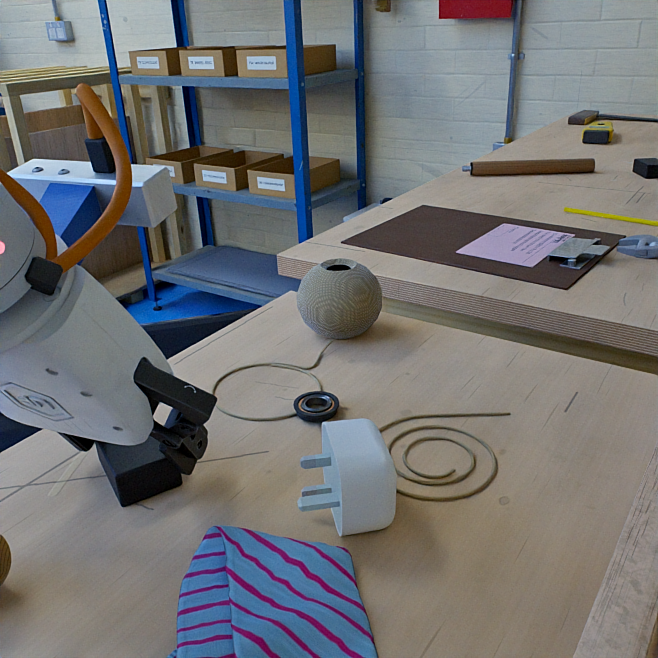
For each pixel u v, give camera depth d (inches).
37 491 16.55
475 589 13.22
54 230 12.75
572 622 12.42
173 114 117.37
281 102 103.21
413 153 93.73
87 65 125.17
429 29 85.64
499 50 81.71
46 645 12.42
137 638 12.48
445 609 12.80
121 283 121.16
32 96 138.43
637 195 42.45
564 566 13.67
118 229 124.27
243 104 107.61
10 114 93.05
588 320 26.46
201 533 14.96
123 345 12.55
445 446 17.58
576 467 16.57
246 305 115.82
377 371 21.40
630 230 36.02
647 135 61.21
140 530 15.13
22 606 13.28
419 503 15.59
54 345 11.21
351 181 98.26
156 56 94.12
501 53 81.71
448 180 48.22
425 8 84.89
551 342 30.40
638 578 11.48
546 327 27.61
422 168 93.84
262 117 106.44
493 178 48.23
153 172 13.26
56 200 13.22
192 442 15.59
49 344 11.16
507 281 30.04
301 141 83.72
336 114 98.42
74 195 13.19
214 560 14.08
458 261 32.33
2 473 17.28
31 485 16.77
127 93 117.05
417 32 86.69
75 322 11.40
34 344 11.10
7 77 104.22
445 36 84.82
